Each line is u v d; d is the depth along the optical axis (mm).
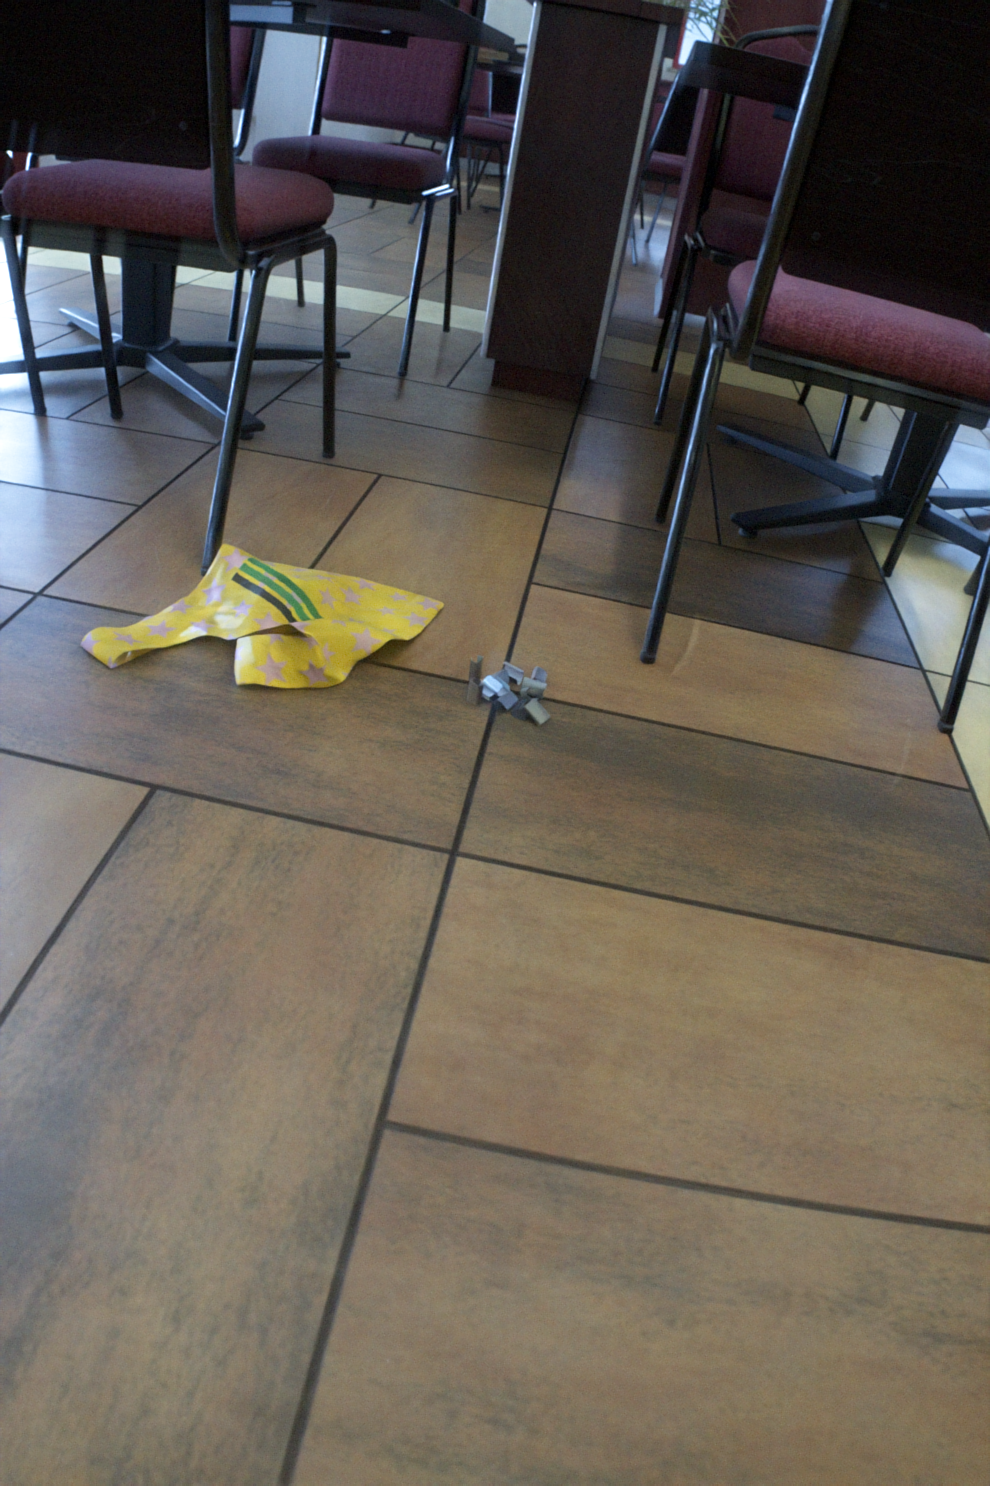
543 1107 734
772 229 1045
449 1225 644
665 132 4035
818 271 1072
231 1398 526
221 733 1037
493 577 1444
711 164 2277
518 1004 812
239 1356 547
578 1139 716
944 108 916
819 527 1867
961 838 1111
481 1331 588
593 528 1659
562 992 831
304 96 5558
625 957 876
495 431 1995
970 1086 812
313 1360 556
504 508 1665
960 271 1036
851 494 1894
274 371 2107
